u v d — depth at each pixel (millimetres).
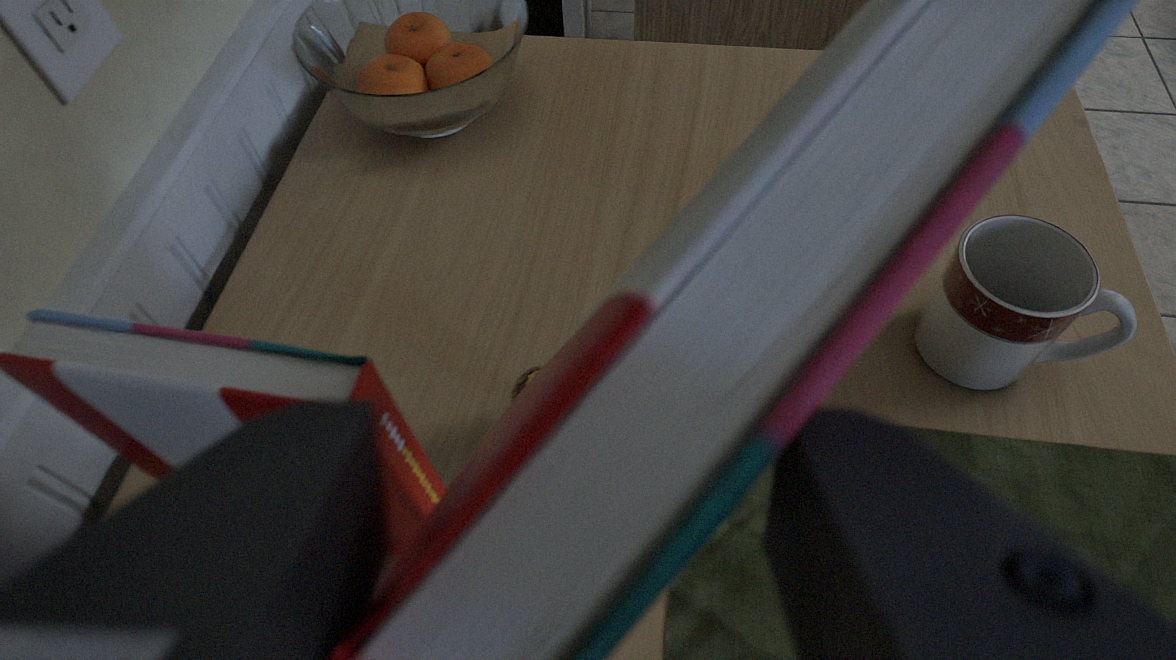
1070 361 513
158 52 532
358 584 92
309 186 637
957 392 502
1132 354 515
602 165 640
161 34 533
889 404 499
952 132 100
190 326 587
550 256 583
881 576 70
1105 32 102
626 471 88
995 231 476
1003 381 488
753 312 93
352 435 90
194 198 571
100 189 490
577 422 88
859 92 99
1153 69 1856
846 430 94
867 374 513
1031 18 104
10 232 427
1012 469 468
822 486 82
